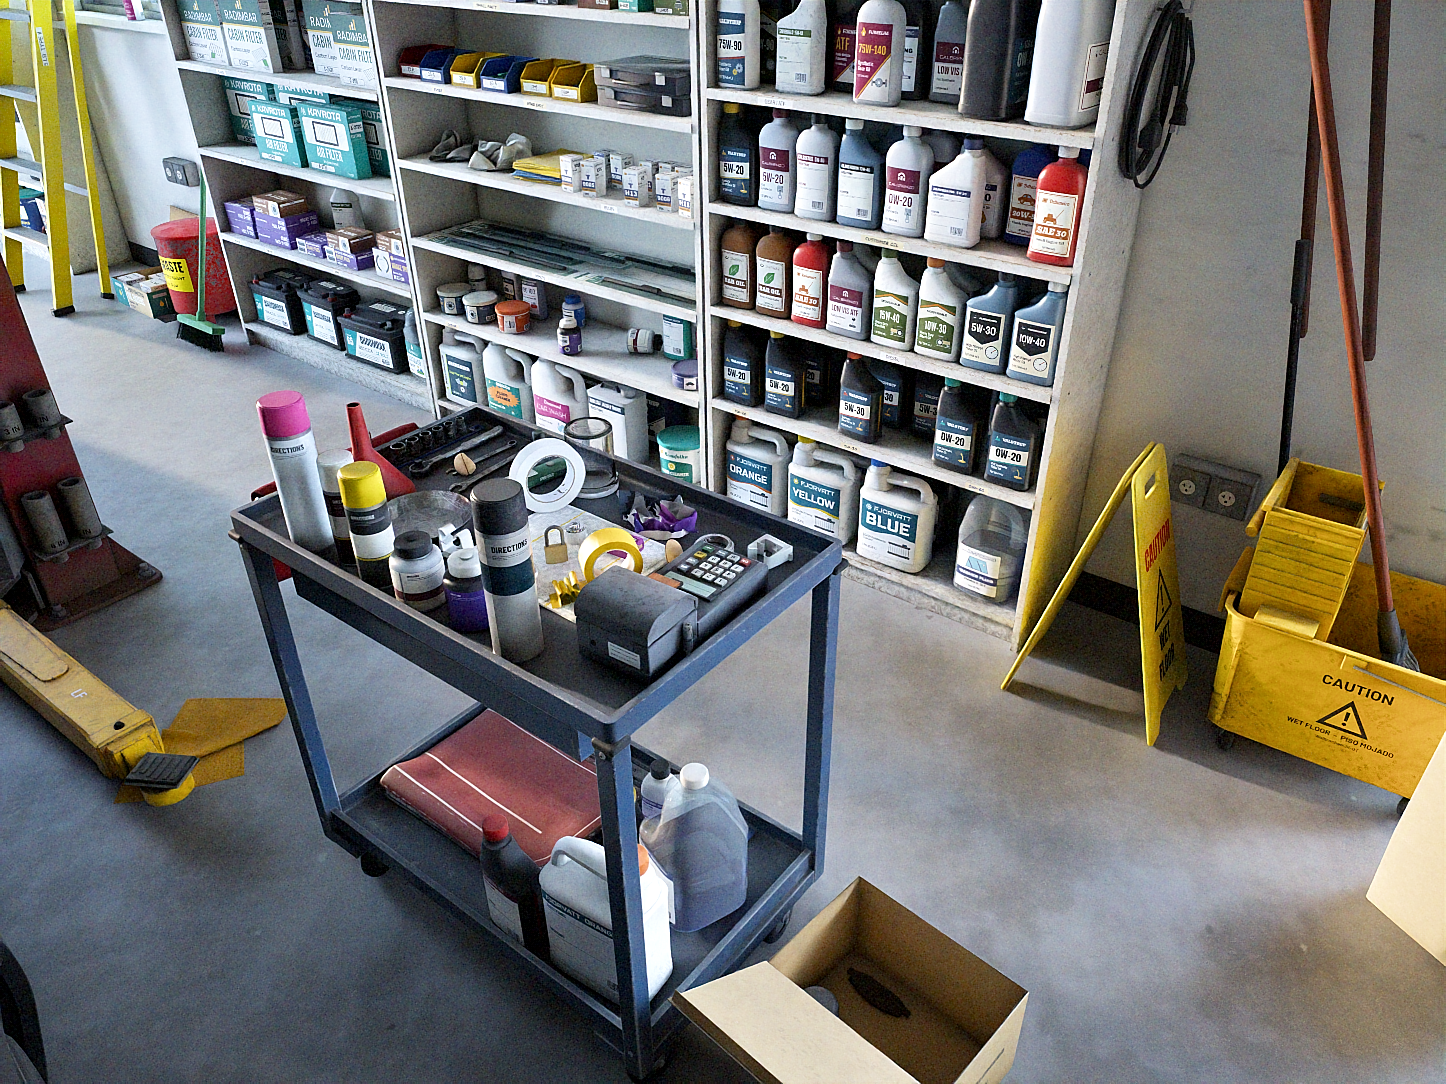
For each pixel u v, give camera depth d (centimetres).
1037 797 226.2
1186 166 223.6
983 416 250.7
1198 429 245.8
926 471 260.5
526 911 168.5
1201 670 261.5
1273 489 212.8
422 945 196.0
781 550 155.8
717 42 247.9
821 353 282.2
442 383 376.7
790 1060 146.7
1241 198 219.8
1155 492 228.4
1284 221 216.8
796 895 186.7
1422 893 191.6
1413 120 196.7
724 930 177.8
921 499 273.2
